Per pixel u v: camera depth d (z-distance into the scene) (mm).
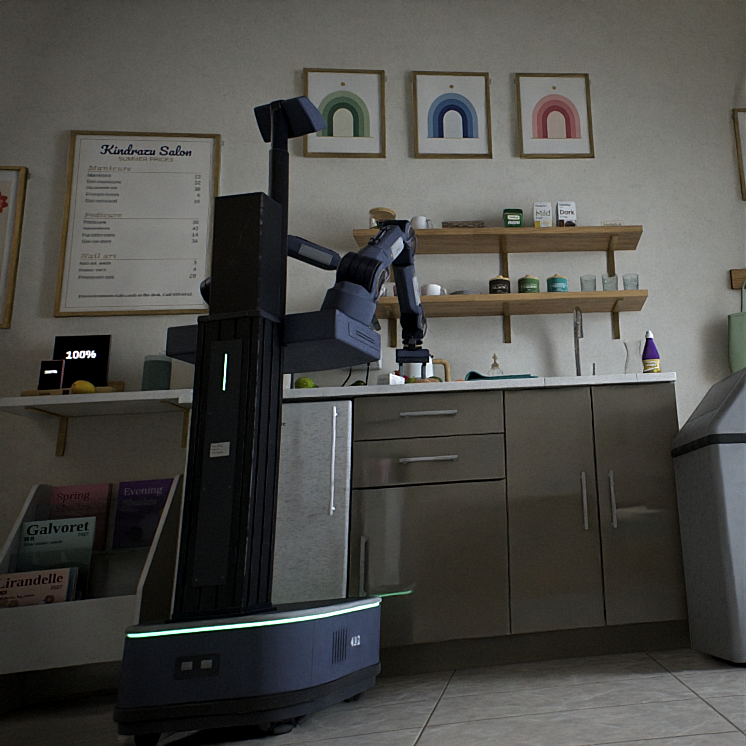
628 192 3320
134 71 3219
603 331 3147
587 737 1421
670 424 2569
